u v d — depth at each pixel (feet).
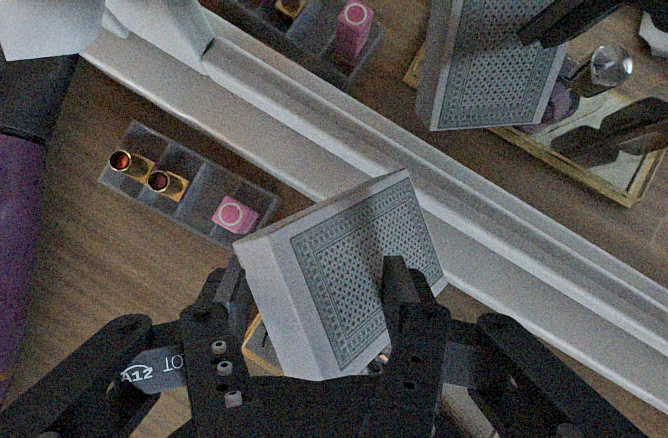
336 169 1.013
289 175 1.007
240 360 0.338
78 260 1.133
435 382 0.321
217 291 0.472
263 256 0.492
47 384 0.333
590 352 1.016
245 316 0.524
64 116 1.153
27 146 1.000
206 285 0.510
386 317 0.549
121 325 0.396
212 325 0.408
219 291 0.472
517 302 1.015
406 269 0.530
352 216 0.583
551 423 0.332
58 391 0.326
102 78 1.164
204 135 1.168
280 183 1.170
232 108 1.009
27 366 1.111
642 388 1.017
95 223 1.140
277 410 0.319
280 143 1.010
